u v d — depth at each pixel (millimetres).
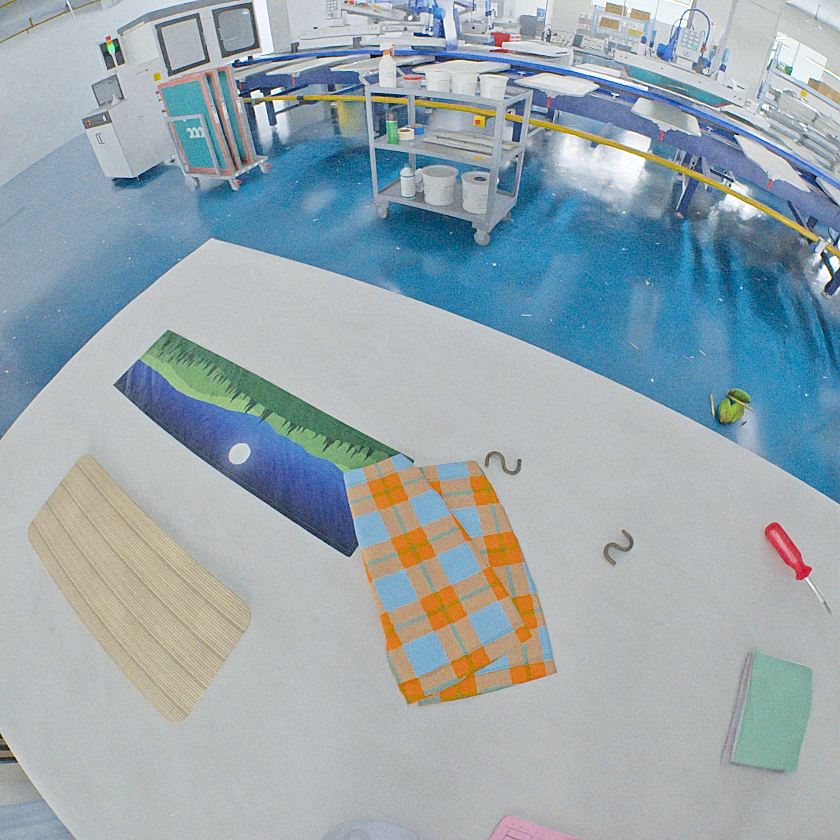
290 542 496
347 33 1930
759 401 1600
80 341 1889
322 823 308
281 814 311
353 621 443
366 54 3028
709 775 306
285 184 2808
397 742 366
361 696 395
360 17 2905
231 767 338
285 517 514
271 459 561
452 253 2161
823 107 4921
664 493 525
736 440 1481
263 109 4637
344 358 665
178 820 288
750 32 2174
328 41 3272
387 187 2303
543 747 357
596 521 507
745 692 353
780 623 400
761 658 372
